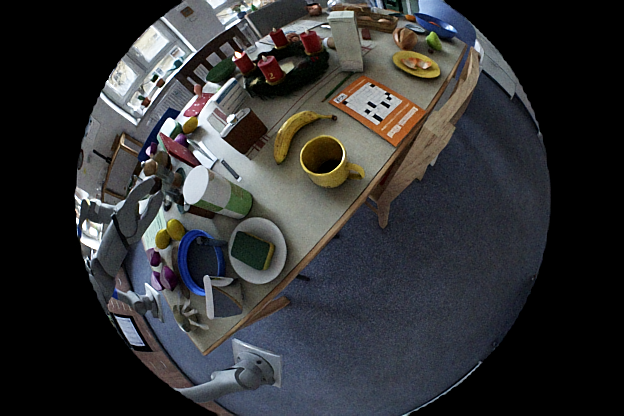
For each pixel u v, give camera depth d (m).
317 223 0.402
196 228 0.488
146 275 1.536
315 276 1.087
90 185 0.906
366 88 0.450
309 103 0.490
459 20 0.285
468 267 0.830
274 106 0.519
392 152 0.397
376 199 0.663
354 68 0.463
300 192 0.429
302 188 0.430
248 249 0.380
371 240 1.058
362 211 1.114
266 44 0.680
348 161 0.347
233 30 0.603
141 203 0.633
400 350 0.804
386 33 0.519
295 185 0.436
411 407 0.425
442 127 0.175
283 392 0.855
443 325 0.769
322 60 0.457
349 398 0.728
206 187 0.307
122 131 1.185
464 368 0.469
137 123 1.348
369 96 0.441
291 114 0.492
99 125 0.719
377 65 0.474
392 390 0.667
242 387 0.194
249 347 0.345
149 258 0.475
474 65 0.176
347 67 0.465
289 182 0.442
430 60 0.416
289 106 0.503
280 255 0.388
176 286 0.465
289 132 0.442
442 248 0.924
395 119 0.407
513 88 0.631
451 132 0.172
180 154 0.424
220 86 0.658
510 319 0.425
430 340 0.762
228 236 0.451
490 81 1.003
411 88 0.424
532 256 0.531
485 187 0.904
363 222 1.097
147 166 0.406
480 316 0.667
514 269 0.640
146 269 1.553
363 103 0.439
